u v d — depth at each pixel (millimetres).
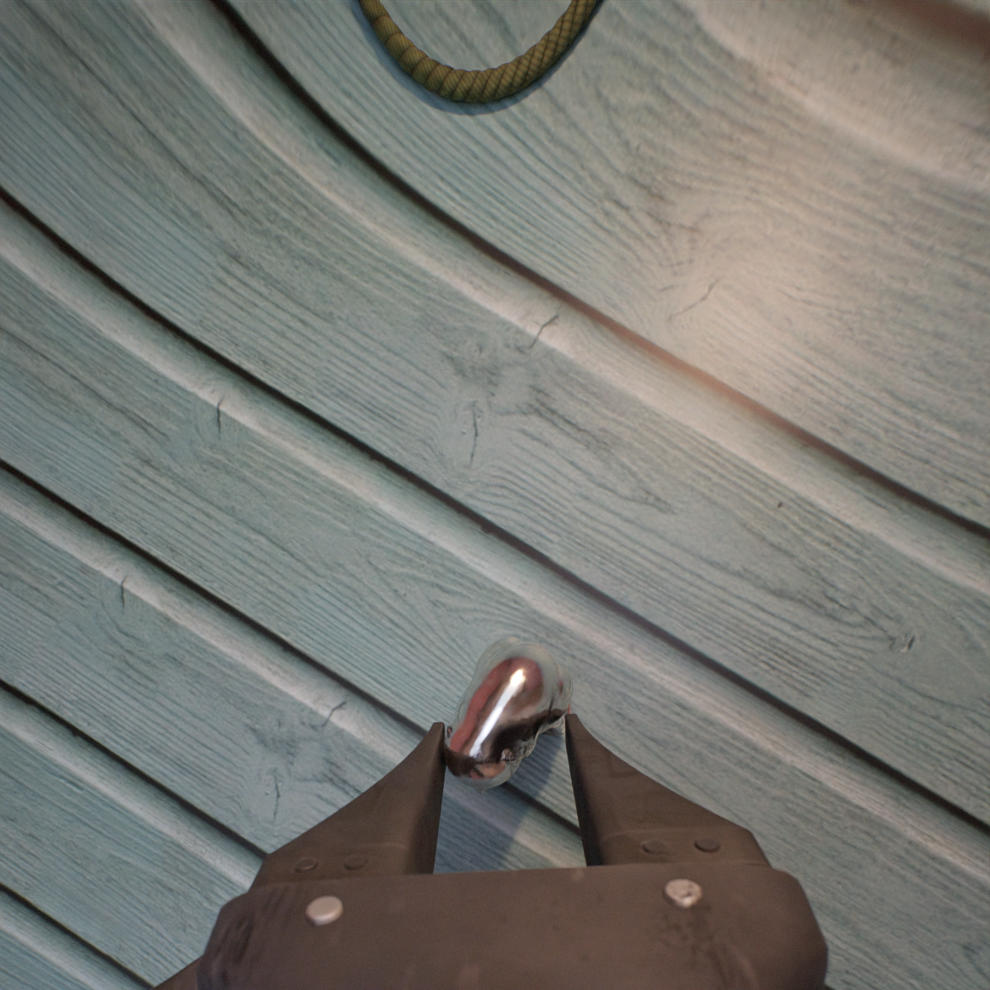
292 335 277
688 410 259
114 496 295
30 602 305
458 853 290
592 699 275
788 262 250
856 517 254
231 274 278
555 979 95
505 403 268
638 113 253
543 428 267
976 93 242
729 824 138
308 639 289
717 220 252
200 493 289
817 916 271
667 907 107
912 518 252
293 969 102
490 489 272
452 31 259
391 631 284
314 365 277
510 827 285
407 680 285
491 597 276
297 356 277
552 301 262
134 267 283
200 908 309
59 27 278
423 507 276
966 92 242
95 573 299
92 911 317
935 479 250
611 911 107
